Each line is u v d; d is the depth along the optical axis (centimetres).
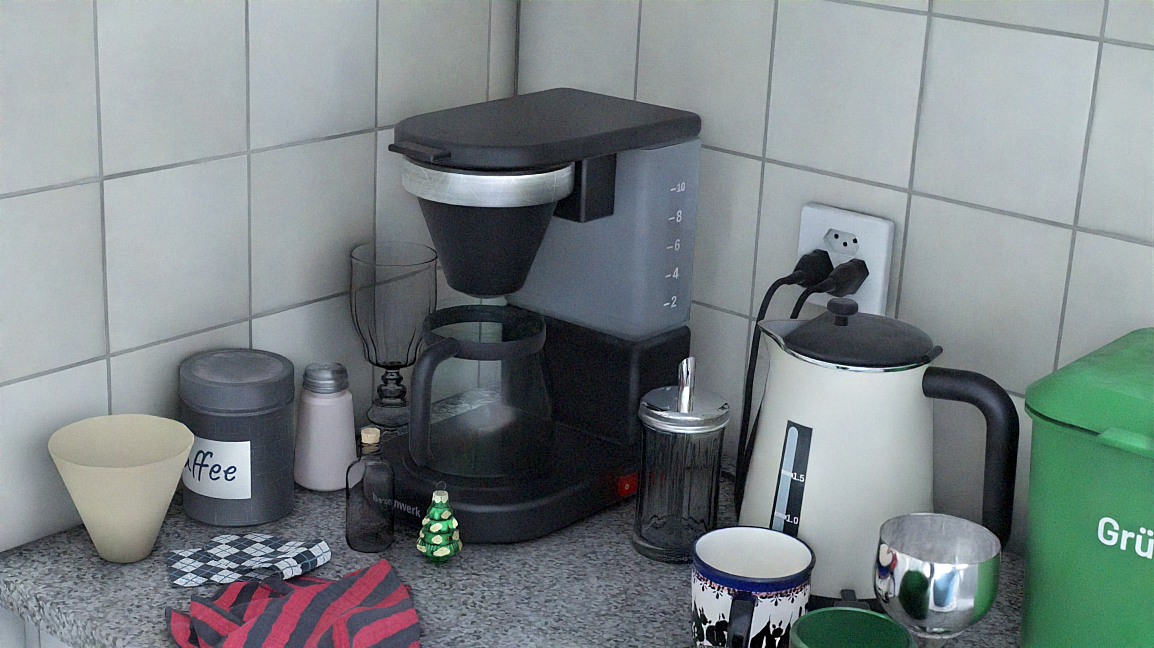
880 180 151.4
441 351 143.3
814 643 118.9
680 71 162.7
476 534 145.4
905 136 148.9
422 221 170.6
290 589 131.5
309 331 162.5
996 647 134.6
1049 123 140.3
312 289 161.5
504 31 173.1
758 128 158.4
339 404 153.7
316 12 153.9
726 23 158.3
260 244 155.4
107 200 141.7
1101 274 140.1
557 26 171.1
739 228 162.1
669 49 163.0
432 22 165.1
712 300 165.9
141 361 148.3
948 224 148.1
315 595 130.5
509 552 146.2
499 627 133.9
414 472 150.2
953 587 118.4
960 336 149.6
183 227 148.3
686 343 159.8
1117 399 115.6
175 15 142.5
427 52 165.6
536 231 144.6
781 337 140.1
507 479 149.5
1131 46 134.7
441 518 142.0
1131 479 114.6
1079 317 142.1
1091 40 136.7
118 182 142.1
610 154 150.0
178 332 150.6
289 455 149.9
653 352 156.1
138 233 144.9
